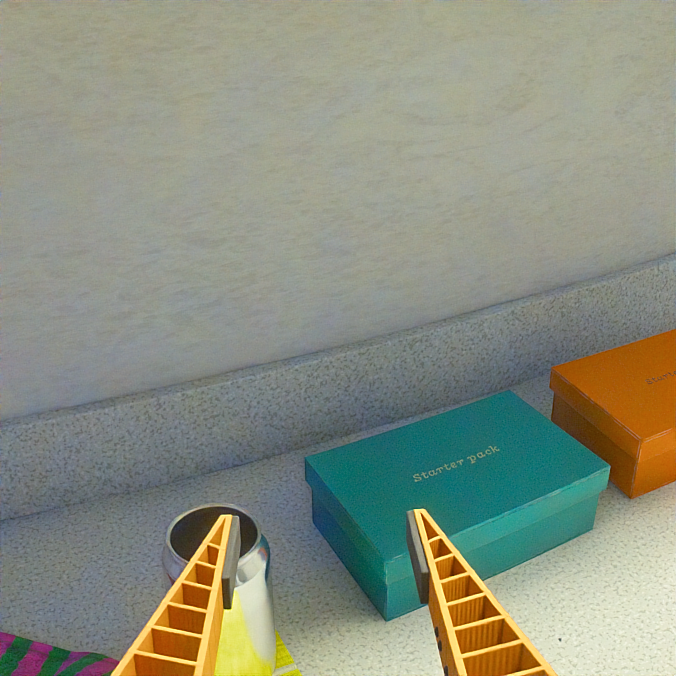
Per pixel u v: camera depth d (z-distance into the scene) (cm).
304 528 63.5
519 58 73.7
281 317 71.5
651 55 79.6
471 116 73.3
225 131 65.4
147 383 68.5
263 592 45.6
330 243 71.3
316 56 66.5
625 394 66.9
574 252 82.2
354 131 69.5
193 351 69.3
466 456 61.0
